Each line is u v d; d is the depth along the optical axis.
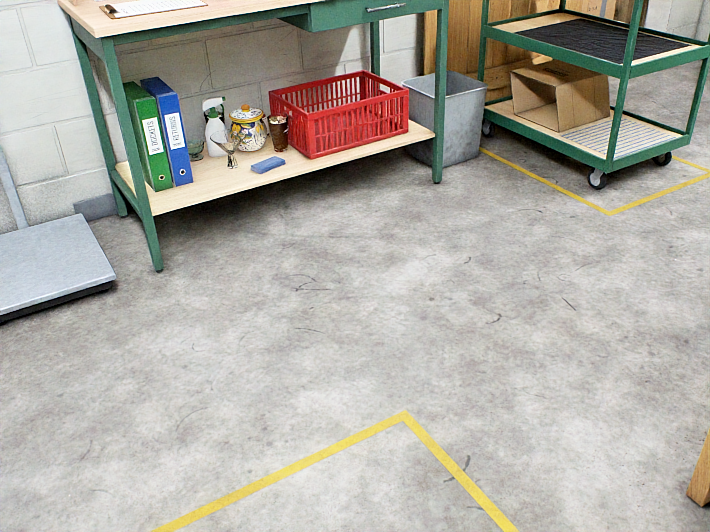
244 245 2.732
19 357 2.192
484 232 2.748
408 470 1.750
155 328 2.294
